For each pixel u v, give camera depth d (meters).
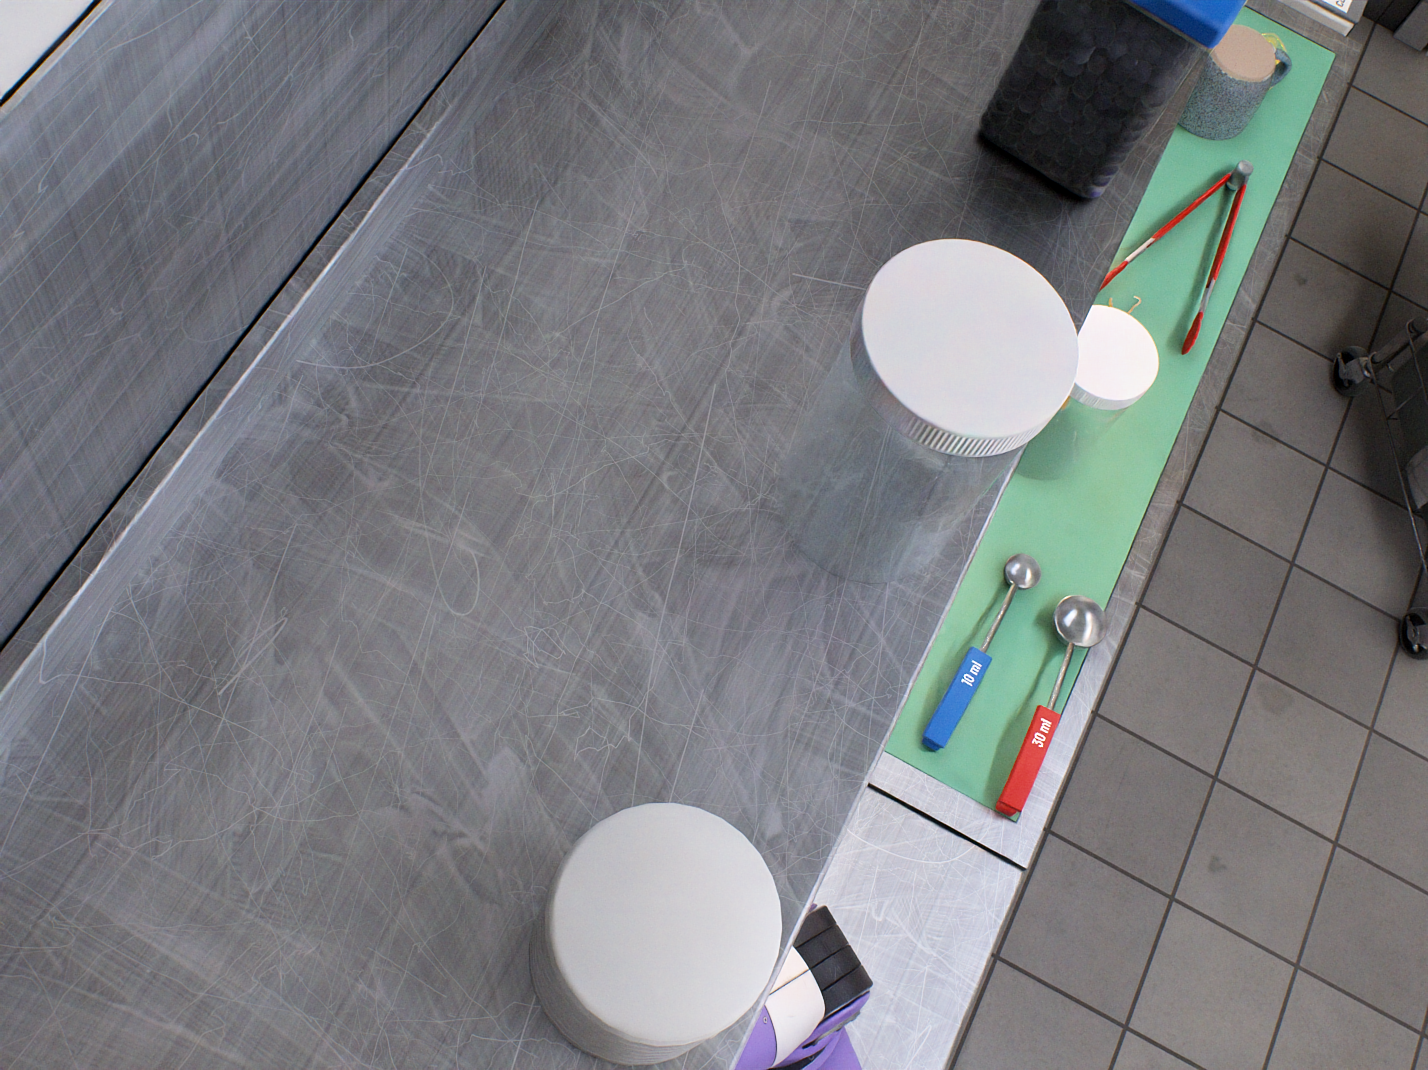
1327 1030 2.240
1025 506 1.425
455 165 0.802
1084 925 2.235
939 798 1.302
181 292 0.618
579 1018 0.589
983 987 2.174
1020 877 1.289
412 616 0.705
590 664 0.712
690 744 0.706
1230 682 2.429
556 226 0.799
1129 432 1.477
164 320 0.616
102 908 0.634
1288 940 2.282
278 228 0.676
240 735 0.671
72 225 0.514
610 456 0.754
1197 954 2.249
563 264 0.791
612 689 0.709
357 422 0.737
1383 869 2.354
